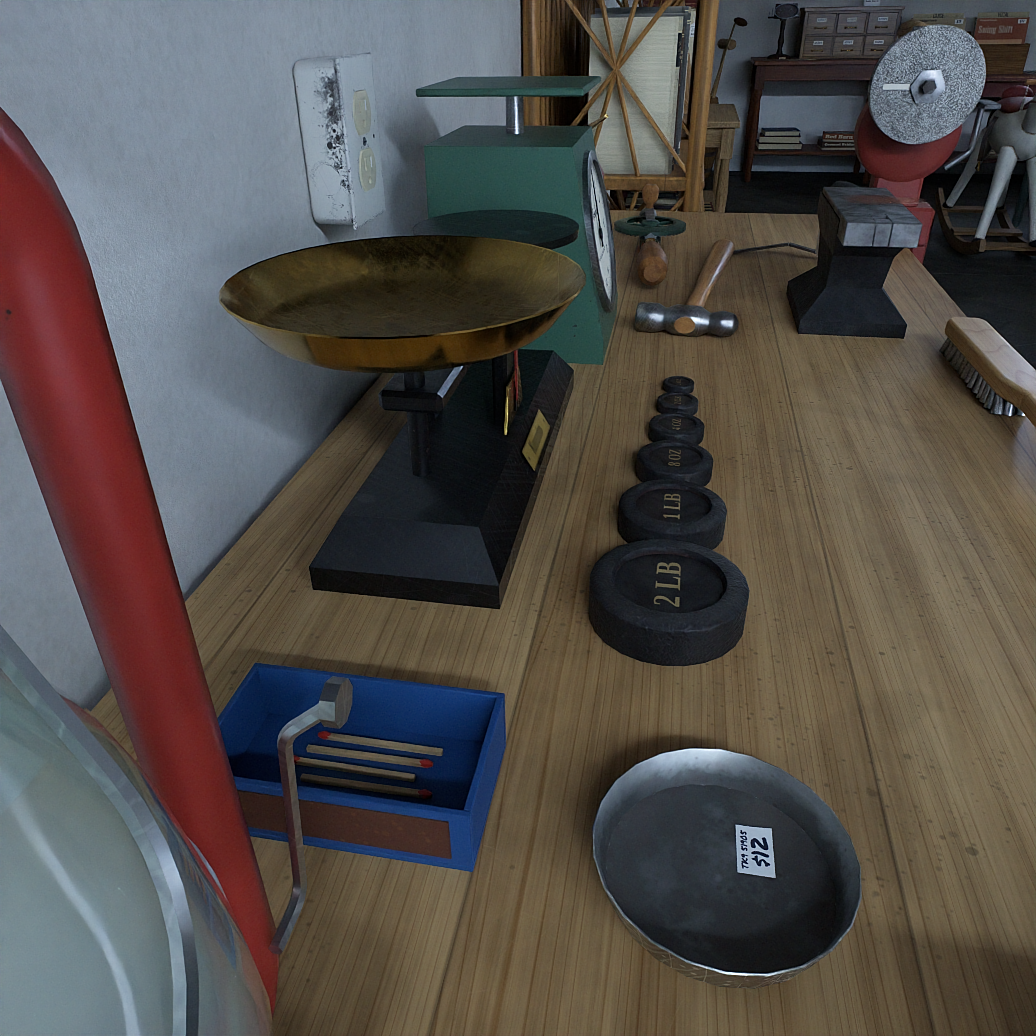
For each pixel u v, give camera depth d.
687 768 0.346
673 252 1.117
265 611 0.462
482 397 0.611
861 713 0.388
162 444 0.467
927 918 0.301
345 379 0.723
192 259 0.480
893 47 0.980
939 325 0.848
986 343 0.705
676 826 0.334
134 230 0.427
